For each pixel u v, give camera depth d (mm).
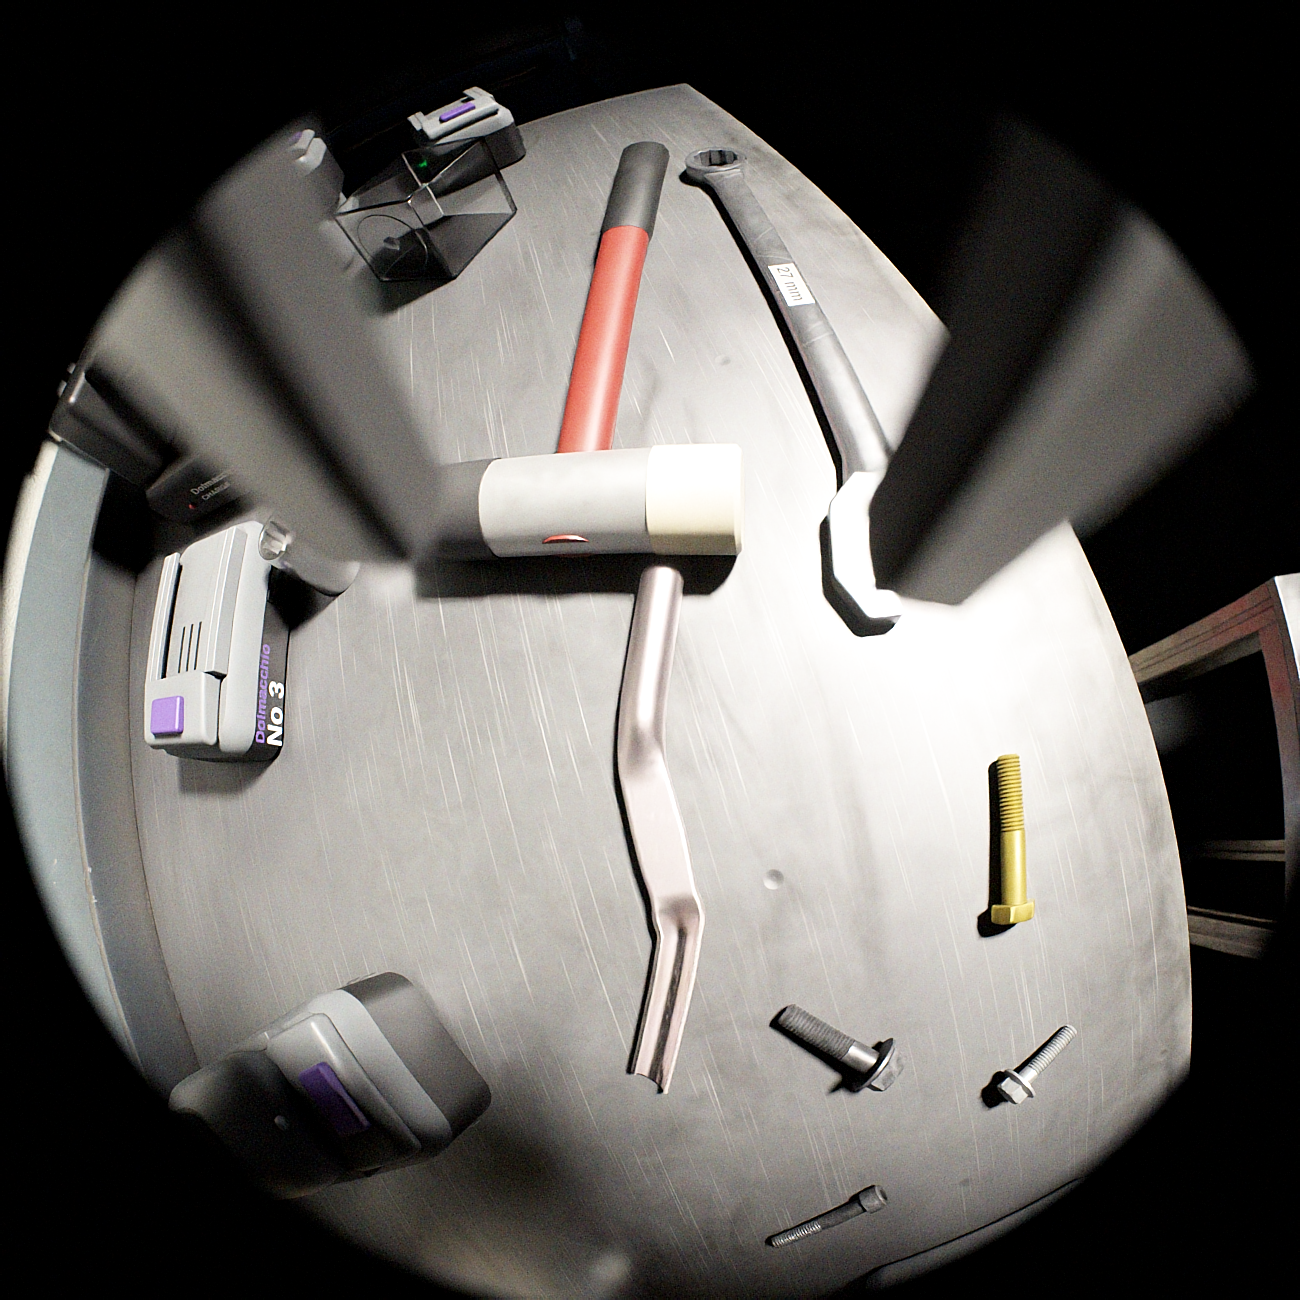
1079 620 200
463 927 212
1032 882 182
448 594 245
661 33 2190
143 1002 197
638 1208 171
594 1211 173
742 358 250
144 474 239
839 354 232
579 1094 190
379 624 249
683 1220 167
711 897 202
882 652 211
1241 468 1013
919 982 181
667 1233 166
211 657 205
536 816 218
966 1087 165
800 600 221
